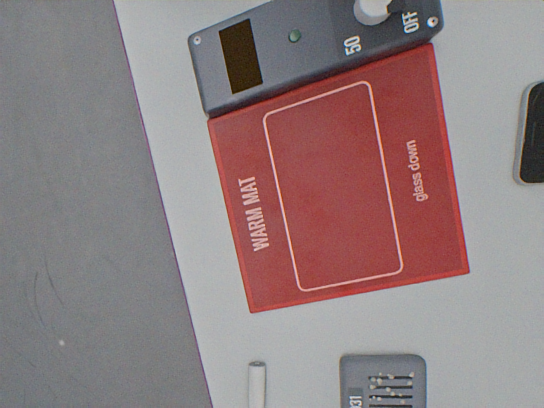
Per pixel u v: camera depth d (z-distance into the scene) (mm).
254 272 412
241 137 392
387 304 387
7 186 1374
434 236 362
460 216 354
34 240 1382
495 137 340
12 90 1305
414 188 359
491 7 326
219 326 438
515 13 323
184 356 1304
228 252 421
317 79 360
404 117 352
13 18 1261
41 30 1243
